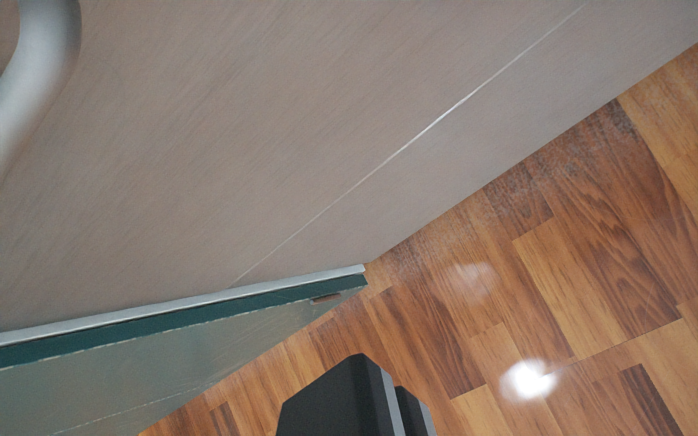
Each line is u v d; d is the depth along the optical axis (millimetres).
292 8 281
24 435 769
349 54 337
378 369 115
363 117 415
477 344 869
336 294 794
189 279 566
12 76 187
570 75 516
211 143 360
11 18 220
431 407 923
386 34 335
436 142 524
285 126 380
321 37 312
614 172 742
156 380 812
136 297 548
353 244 710
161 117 315
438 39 364
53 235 379
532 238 810
